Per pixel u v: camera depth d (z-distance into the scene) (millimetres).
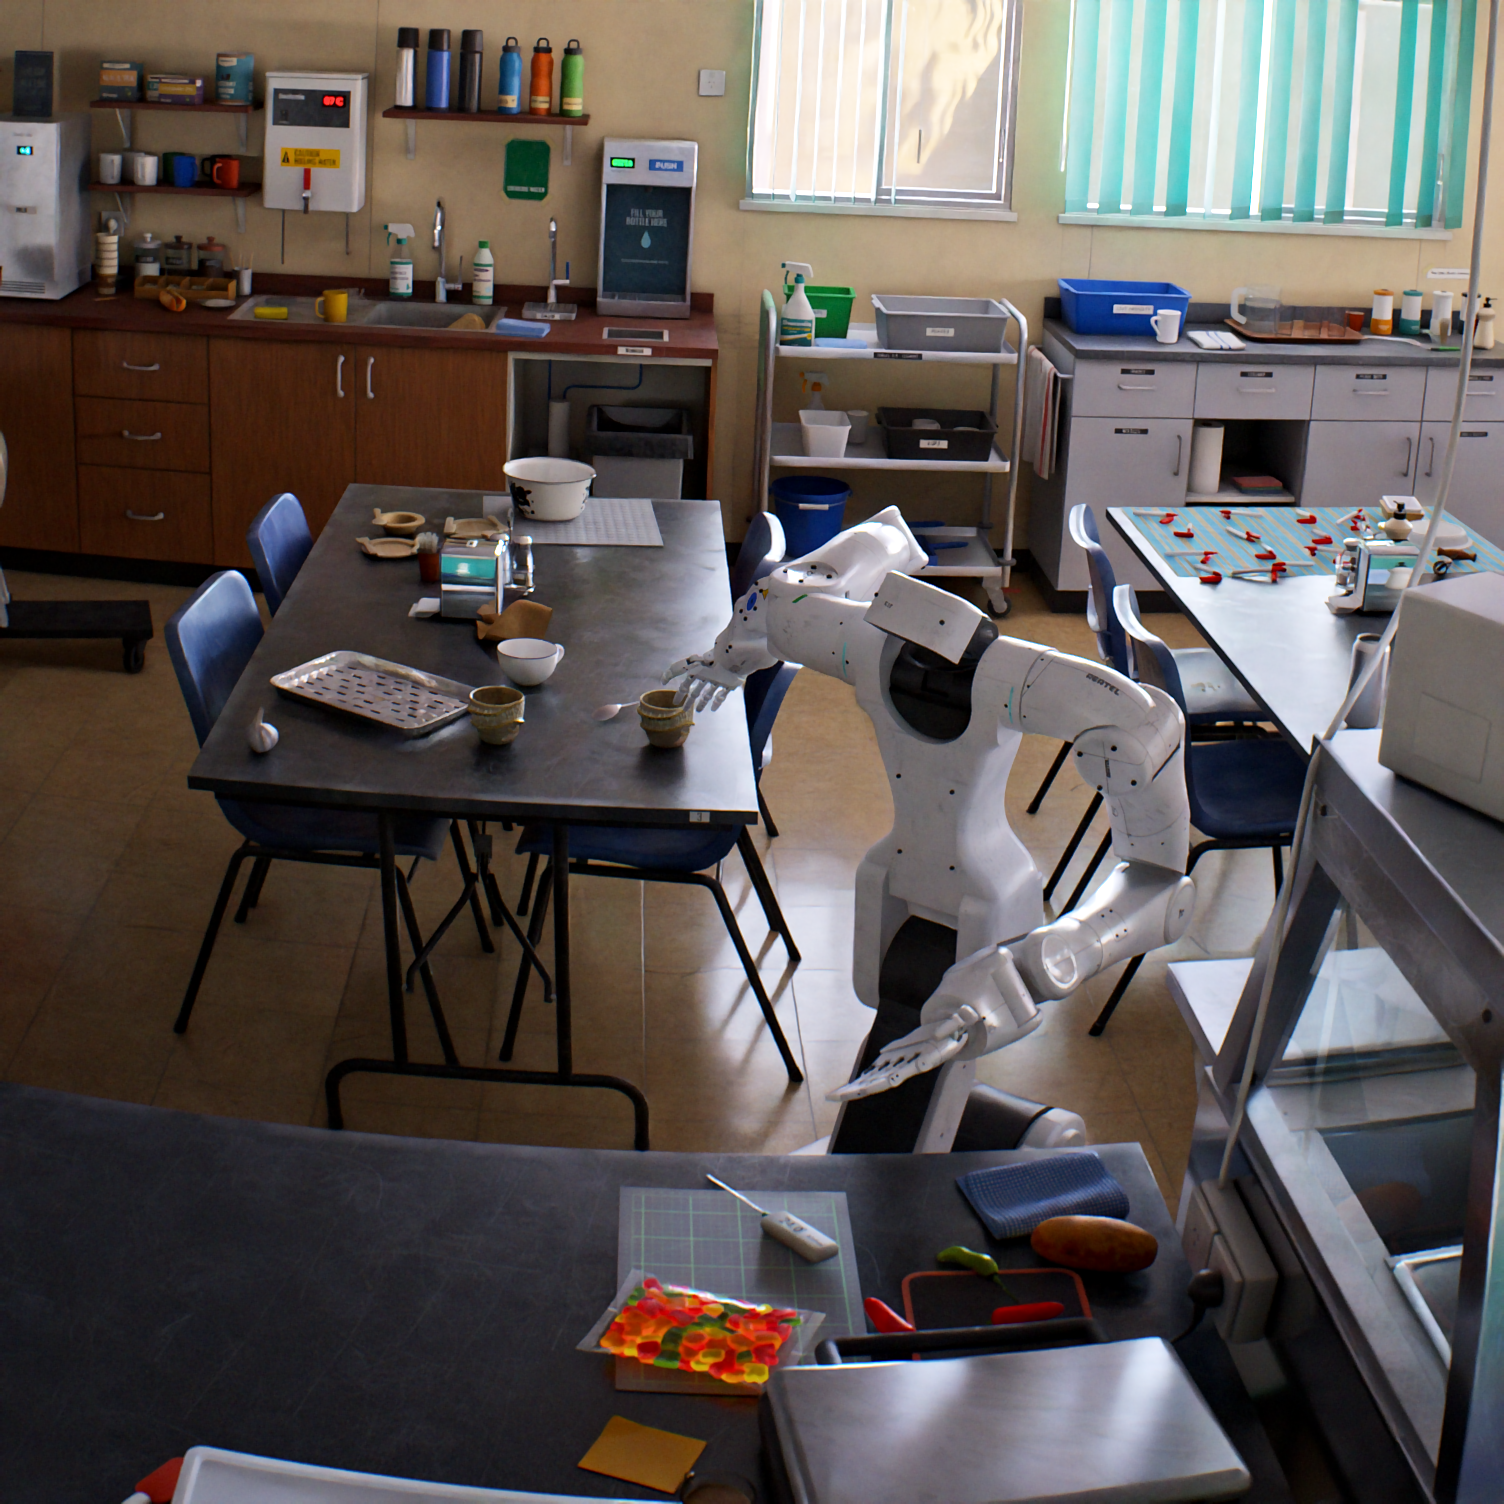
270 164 6030
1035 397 6398
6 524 5639
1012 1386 1348
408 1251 1653
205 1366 1395
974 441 6096
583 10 6273
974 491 6627
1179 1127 3180
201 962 3180
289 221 6246
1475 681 1459
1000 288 6547
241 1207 1677
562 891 2941
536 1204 1774
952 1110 2234
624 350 5773
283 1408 1358
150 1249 1565
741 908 4027
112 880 3767
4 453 4947
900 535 2553
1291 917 1657
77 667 4986
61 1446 1215
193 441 5680
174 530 5707
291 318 5873
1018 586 6515
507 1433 1382
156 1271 1529
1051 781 4618
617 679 3397
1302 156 6504
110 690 4857
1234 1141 1680
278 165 6033
